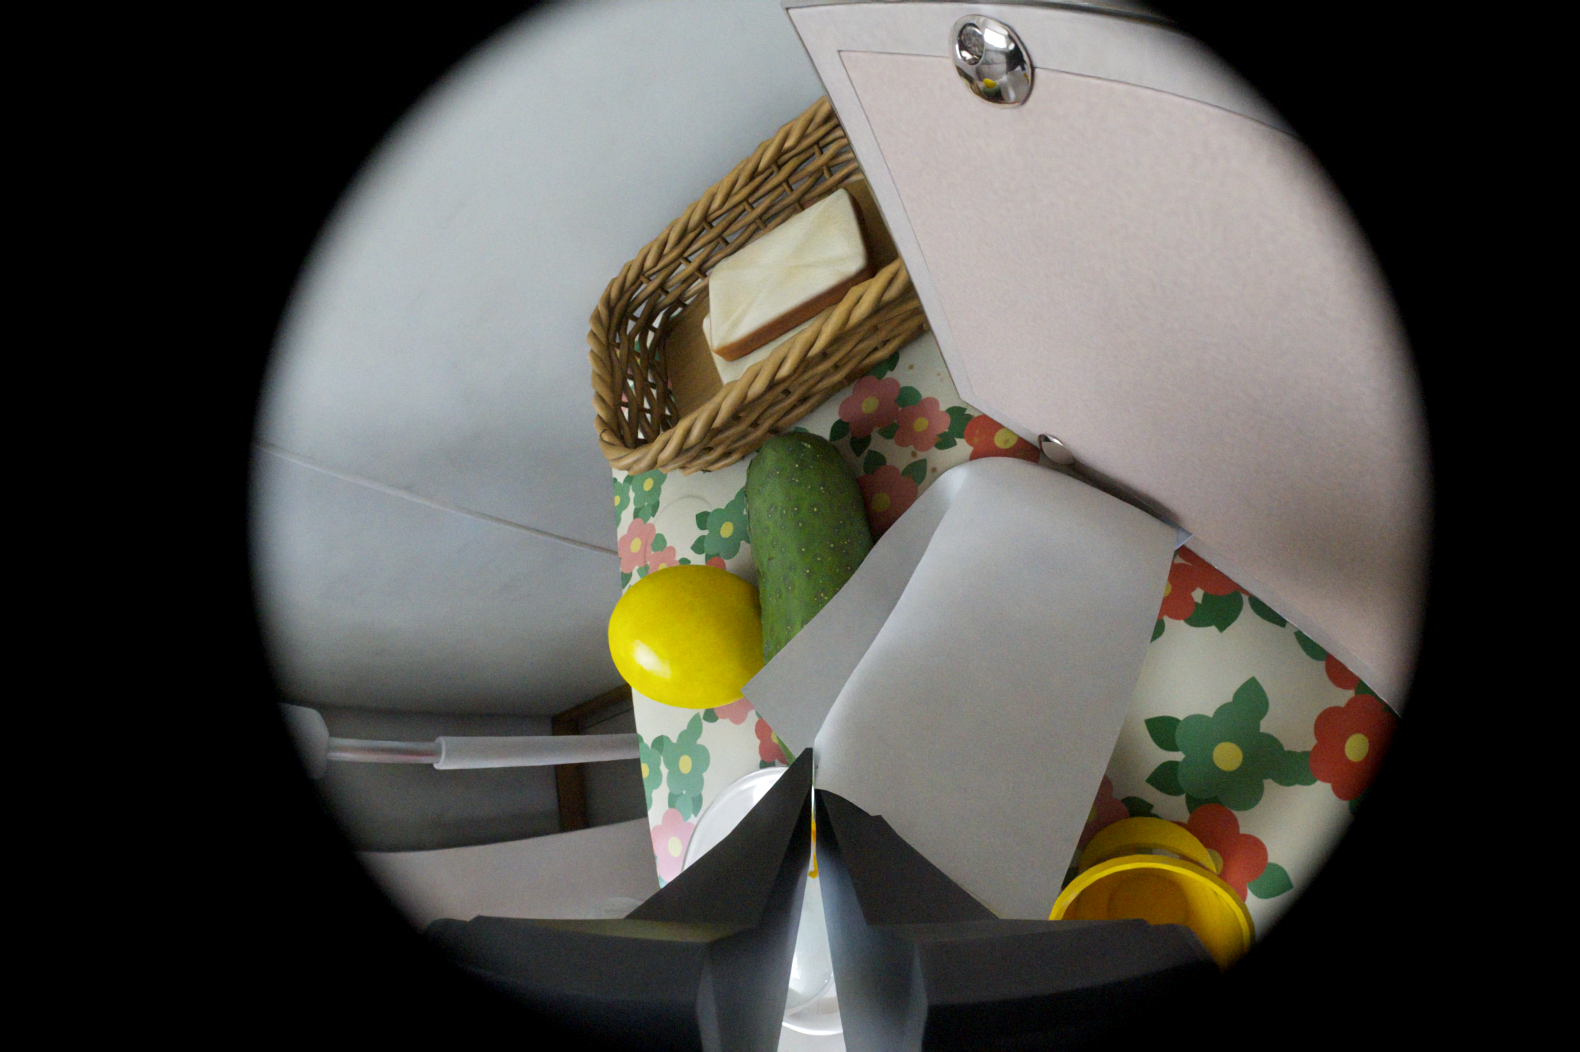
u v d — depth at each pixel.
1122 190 0.076
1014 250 0.111
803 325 0.250
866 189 0.276
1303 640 0.140
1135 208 0.076
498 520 0.360
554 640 0.857
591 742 0.642
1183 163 0.063
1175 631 0.159
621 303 0.301
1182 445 0.120
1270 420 0.089
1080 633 0.122
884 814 0.085
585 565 0.669
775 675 0.149
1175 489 0.140
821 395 0.246
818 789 0.096
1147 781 0.150
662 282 0.304
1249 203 0.060
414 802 0.916
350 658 0.709
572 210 0.295
